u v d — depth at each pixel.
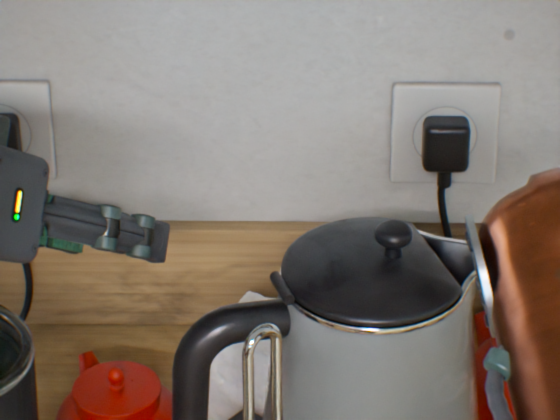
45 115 1.259
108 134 1.276
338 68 1.242
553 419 0.558
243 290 1.324
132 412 1.112
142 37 1.234
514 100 1.251
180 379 1.000
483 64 1.237
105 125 1.272
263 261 1.309
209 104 1.260
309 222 1.307
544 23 1.219
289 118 1.265
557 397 0.560
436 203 1.299
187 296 1.328
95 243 0.982
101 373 1.148
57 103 1.264
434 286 0.990
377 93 1.252
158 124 1.271
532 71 1.239
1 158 0.888
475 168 1.272
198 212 1.309
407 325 0.972
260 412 1.200
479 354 1.194
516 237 0.591
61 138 1.279
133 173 1.293
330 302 0.979
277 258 1.308
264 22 1.225
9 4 1.223
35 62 1.247
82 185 1.300
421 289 0.987
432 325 0.980
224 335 0.991
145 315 1.339
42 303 1.336
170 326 1.344
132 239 1.007
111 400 1.122
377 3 1.214
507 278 0.589
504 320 0.587
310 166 1.285
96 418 1.114
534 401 0.566
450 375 1.004
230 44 1.235
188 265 1.313
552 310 0.573
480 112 1.247
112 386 1.131
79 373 1.291
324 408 1.000
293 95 1.255
